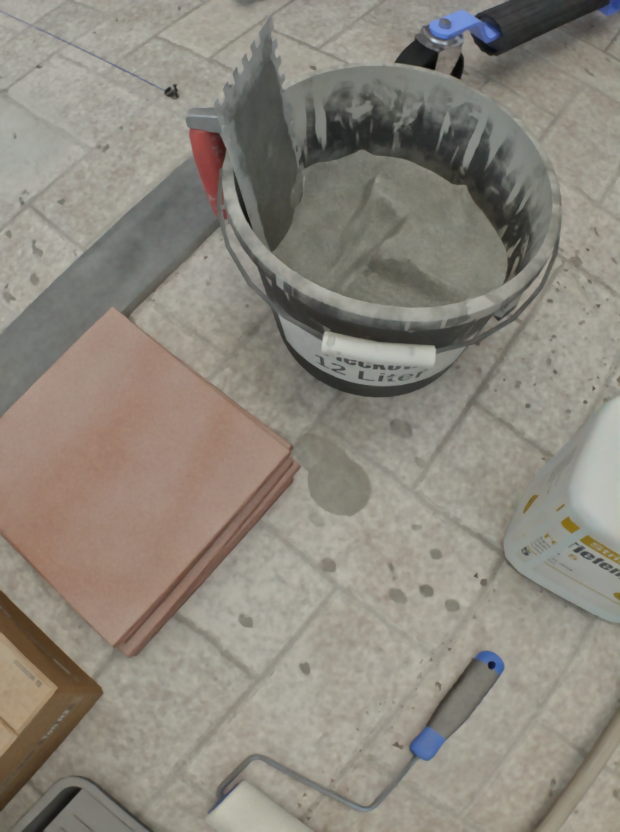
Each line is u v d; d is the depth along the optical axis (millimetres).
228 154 586
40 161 908
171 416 637
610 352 752
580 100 957
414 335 557
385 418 722
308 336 630
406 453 704
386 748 564
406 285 665
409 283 662
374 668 603
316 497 684
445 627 619
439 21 809
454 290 643
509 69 987
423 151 717
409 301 666
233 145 539
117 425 633
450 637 614
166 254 802
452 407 726
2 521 589
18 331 758
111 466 615
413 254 666
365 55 997
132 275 789
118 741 569
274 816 495
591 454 482
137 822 478
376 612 628
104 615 551
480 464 695
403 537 663
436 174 729
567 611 618
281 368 751
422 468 696
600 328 768
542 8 888
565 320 773
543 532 537
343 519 673
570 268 807
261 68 556
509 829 514
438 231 680
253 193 598
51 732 510
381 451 705
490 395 731
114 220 852
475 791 537
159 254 802
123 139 920
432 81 644
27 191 882
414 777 549
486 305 513
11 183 891
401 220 690
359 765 557
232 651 613
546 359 750
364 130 708
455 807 531
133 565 572
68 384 654
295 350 714
